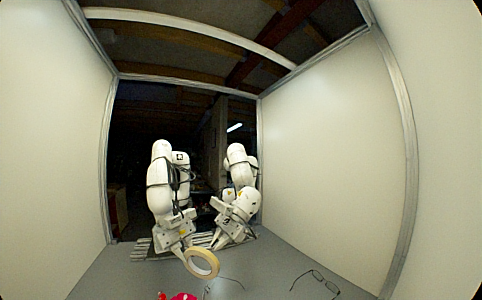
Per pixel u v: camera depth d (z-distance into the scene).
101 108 0.432
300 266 0.396
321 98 0.460
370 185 0.285
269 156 0.787
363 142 0.315
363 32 0.252
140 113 2.577
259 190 0.821
